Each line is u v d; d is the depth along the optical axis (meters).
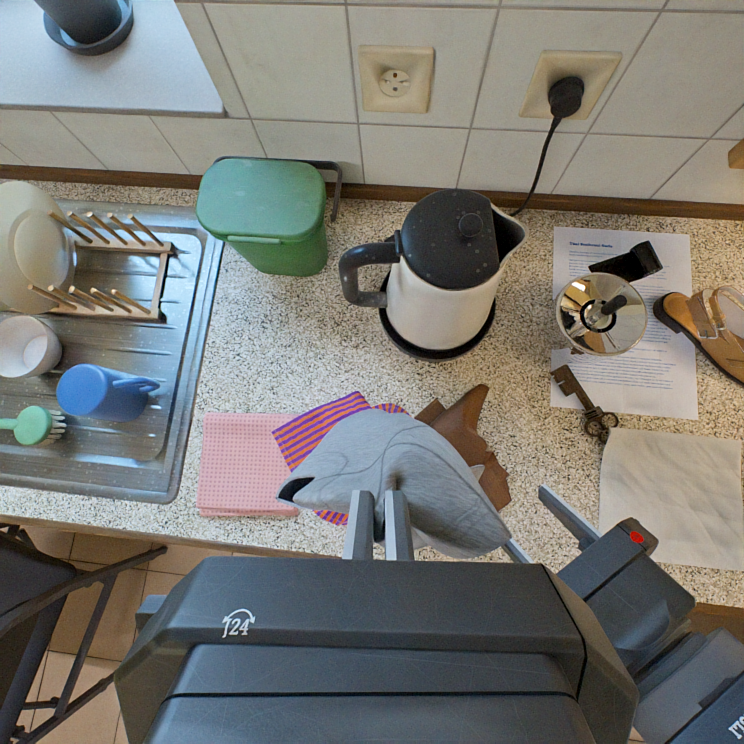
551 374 0.616
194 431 0.638
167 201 0.722
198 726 0.073
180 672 0.083
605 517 0.577
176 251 0.703
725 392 0.602
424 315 0.509
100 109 0.562
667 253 0.648
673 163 0.565
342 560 0.109
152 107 0.553
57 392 0.566
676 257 0.646
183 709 0.076
